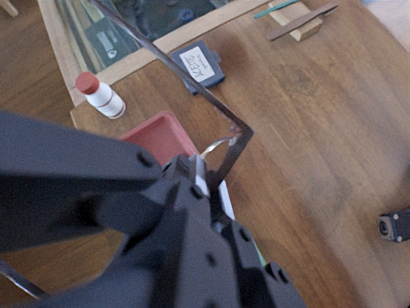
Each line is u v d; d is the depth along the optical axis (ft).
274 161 1.055
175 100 1.187
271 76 1.166
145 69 1.256
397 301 0.829
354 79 1.115
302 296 0.897
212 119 1.139
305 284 0.908
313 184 1.010
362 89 1.097
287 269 0.932
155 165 0.190
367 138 1.034
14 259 4.060
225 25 1.278
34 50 5.375
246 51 1.219
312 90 1.123
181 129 1.066
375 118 1.053
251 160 1.067
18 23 5.782
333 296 0.881
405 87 1.075
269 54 1.200
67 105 4.803
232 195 1.036
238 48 1.229
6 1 5.320
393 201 0.948
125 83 1.247
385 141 1.020
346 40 1.178
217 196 0.282
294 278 0.920
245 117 1.124
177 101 1.185
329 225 0.958
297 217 0.982
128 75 1.274
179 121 1.155
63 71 1.325
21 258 4.053
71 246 4.023
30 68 5.229
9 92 5.124
